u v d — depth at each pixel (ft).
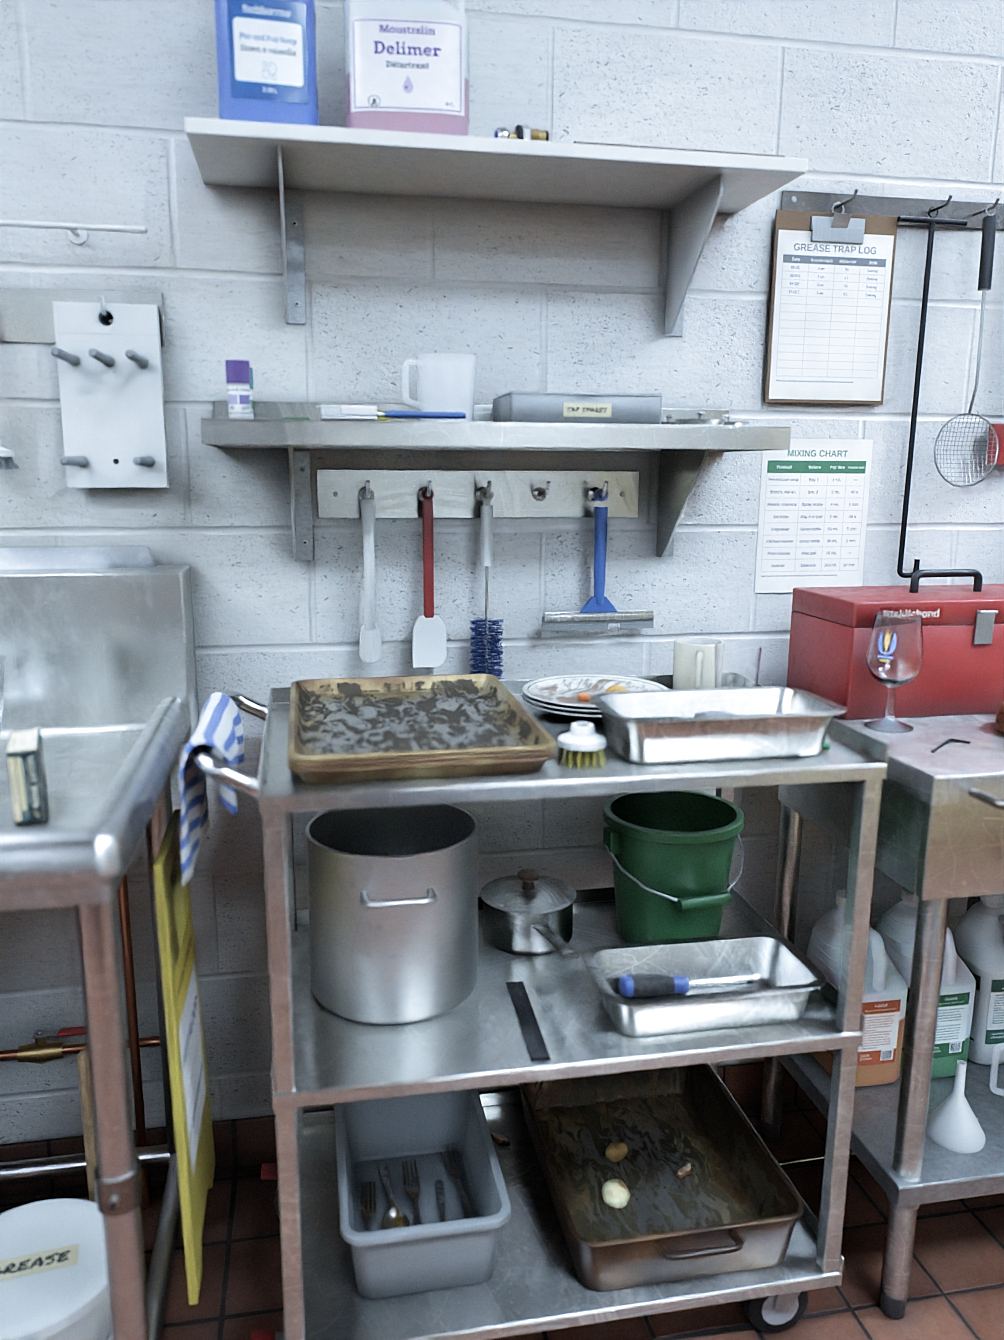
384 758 3.929
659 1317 5.127
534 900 5.277
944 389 6.062
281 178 4.531
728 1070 6.721
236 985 5.993
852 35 5.542
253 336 5.285
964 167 5.809
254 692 5.662
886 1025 5.610
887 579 6.246
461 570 5.740
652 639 6.039
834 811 5.308
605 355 5.645
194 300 5.198
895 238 5.772
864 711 5.293
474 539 5.718
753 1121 6.676
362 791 3.888
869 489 6.102
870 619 5.192
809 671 5.644
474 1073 4.228
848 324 5.822
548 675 5.963
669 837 5.031
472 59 5.211
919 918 4.716
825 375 5.858
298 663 5.675
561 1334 5.023
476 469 5.640
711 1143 5.706
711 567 6.016
